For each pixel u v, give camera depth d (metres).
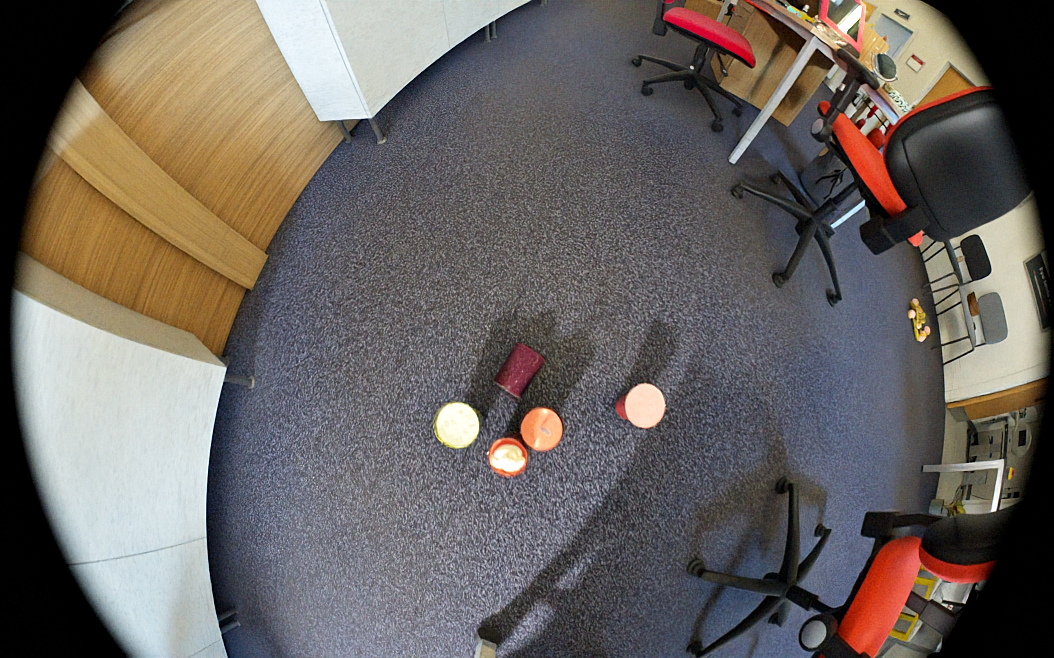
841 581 0.443
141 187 0.200
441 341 0.710
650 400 0.569
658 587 0.540
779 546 0.549
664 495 0.618
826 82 2.079
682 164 0.917
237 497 0.537
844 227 0.932
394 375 0.683
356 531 0.563
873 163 0.322
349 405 0.656
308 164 0.820
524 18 1.367
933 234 0.224
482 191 0.838
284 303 0.725
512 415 0.668
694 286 0.773
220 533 0.477
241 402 0.630
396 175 0.858
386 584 0.523
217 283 0.594
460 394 0.677
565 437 0.657
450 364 0.695
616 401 0.682
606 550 0.578
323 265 0.761
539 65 1.097
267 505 0.549
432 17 0.673
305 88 0.593
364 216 0.810
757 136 1.051
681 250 0.805
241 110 0.423
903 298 0.855
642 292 0.761
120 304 0.225
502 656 0.467
